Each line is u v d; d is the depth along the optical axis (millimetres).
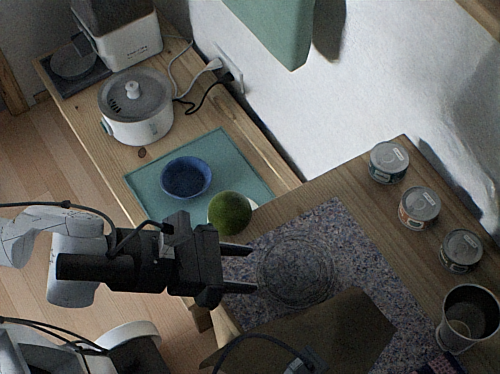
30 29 1923
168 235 857
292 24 1106
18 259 915
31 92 2160
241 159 1779
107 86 1734
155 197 1755
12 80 2045
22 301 1994
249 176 1763
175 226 851
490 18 575
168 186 1743
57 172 2123
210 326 1931
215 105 1840
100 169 1792
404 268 1107
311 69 1368
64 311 1979
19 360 1014
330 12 1157
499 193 1028
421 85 1048
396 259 1112
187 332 1944
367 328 1048
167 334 1945
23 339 1048
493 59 851
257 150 1768
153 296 1981
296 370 811
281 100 1612
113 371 1259
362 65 1176
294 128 1643
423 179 1155
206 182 1733
